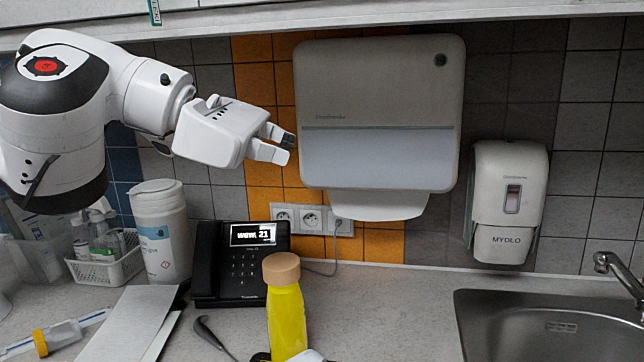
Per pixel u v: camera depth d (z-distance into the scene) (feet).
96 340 2.250
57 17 1.868
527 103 2.501
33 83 1.077
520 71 2.446
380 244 3.049
